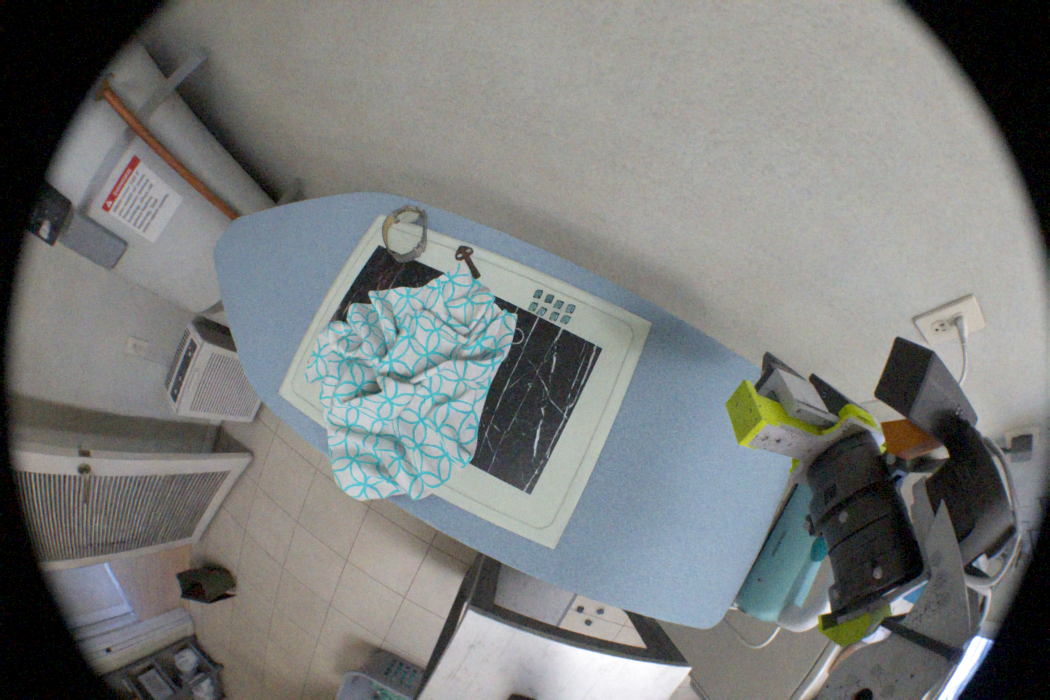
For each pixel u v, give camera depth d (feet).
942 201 0.267
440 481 1.074
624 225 1.412
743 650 1.575
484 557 1.773
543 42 0.656
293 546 3.580
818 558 0.893
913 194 0.359
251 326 1.203
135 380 1.910
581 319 1.242
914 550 0.185
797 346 1.436
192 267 1.532
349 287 1.240
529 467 1.139
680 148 0.860
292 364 1.174
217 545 3.425
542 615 2.663
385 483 1.077
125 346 1.642
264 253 1.273
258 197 2.005
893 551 0.215
